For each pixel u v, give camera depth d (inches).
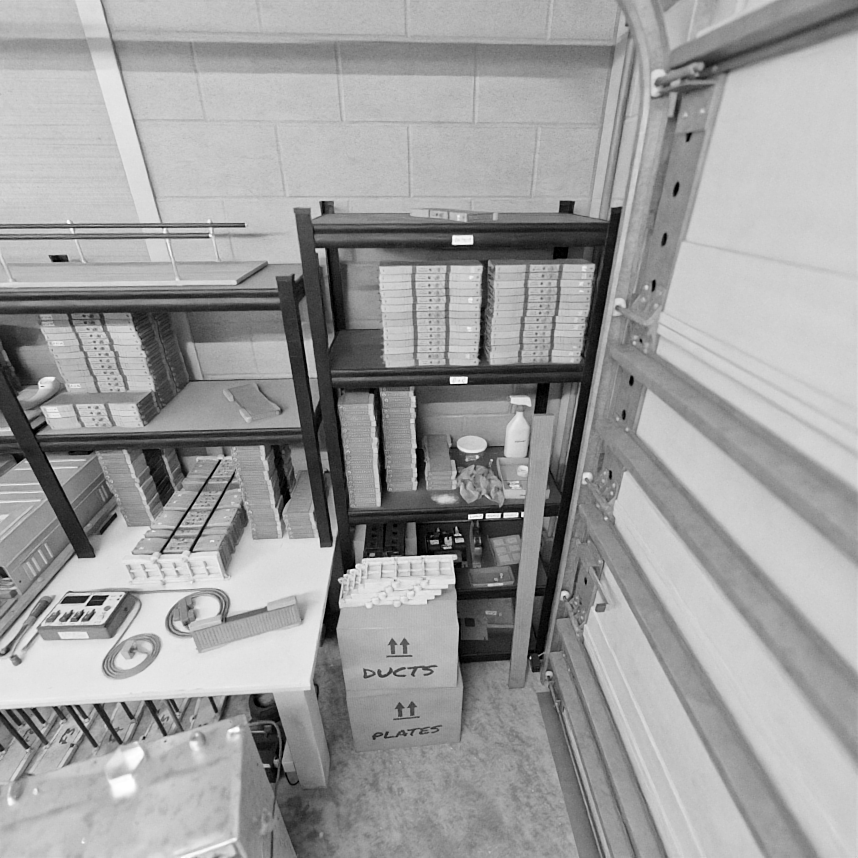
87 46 49.46
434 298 47.72
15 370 66.46
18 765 64.44
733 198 31.46
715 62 31.83
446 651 57.16
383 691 60.58
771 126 28.07
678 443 38.72
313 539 63.54
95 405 51.92
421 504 61.38
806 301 25.60
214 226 54.47
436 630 55.13
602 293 47.35
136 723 69.80
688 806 39.14
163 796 34.64
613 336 47.20
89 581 56.85
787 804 28.56
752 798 29.00
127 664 47.12
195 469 71.41
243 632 48.80
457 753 66.82
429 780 63.81
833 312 24.00
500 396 73.72
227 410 57.38
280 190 57.40
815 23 23.96
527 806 61.18
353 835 58.45
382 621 55.43
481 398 73.67
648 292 41.60
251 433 53.07
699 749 37.36
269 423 54.33
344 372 50.09
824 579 25.34
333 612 88.59
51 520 58.07
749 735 31.66
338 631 54.71
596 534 50.73
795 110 26.34
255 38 50.10
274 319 65.29
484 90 53.69
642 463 41.71
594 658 57.34
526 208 60.25
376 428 57.27
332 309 61.11
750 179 29.88
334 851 57.05
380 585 55.41
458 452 73.12
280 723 70.49
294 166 56.22
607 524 51.94
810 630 25.73
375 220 46.81
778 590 27.90
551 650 72.77
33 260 59.47
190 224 54.18
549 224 43.97
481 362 52.26
